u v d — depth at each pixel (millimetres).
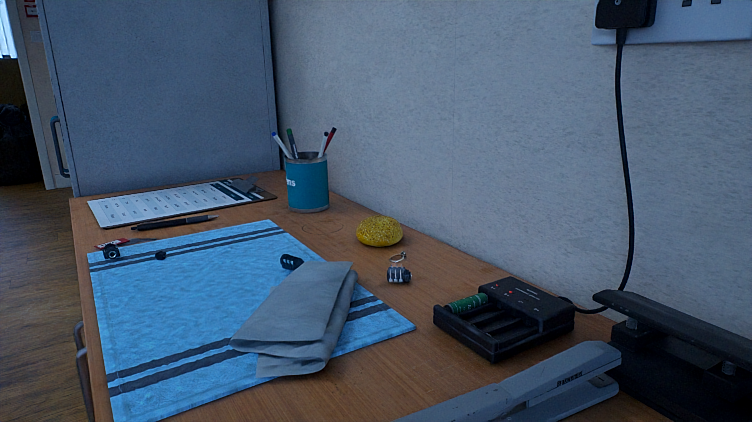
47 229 3266
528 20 592
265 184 1153
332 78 1037
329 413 408
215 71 1188
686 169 468
